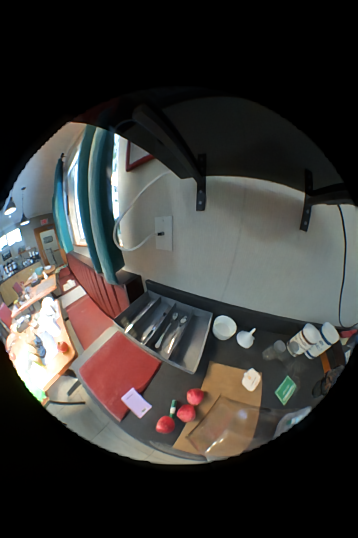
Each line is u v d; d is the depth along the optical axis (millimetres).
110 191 221
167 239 297
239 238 210
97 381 119
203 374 175
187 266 316
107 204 225
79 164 108
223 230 220
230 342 249
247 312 265
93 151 80
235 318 296
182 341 260
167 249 314
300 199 91
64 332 302
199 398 109
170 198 235
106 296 600
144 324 307
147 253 369
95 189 136
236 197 168
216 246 247
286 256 166
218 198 187
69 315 666
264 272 213
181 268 330
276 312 234
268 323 242
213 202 197
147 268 408
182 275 342
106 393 101
